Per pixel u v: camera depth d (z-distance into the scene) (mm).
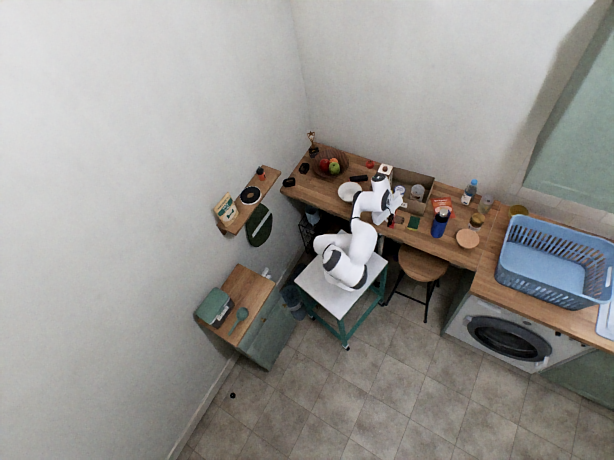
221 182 1766
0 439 1215
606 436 2122
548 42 1297
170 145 1401
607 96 1056
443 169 2071
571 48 1275
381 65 1739
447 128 1829
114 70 1102
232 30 1468
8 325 1099
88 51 1017
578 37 1239
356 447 2277
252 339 2045
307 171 2351
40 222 1072
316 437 2339
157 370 1865
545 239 1767
